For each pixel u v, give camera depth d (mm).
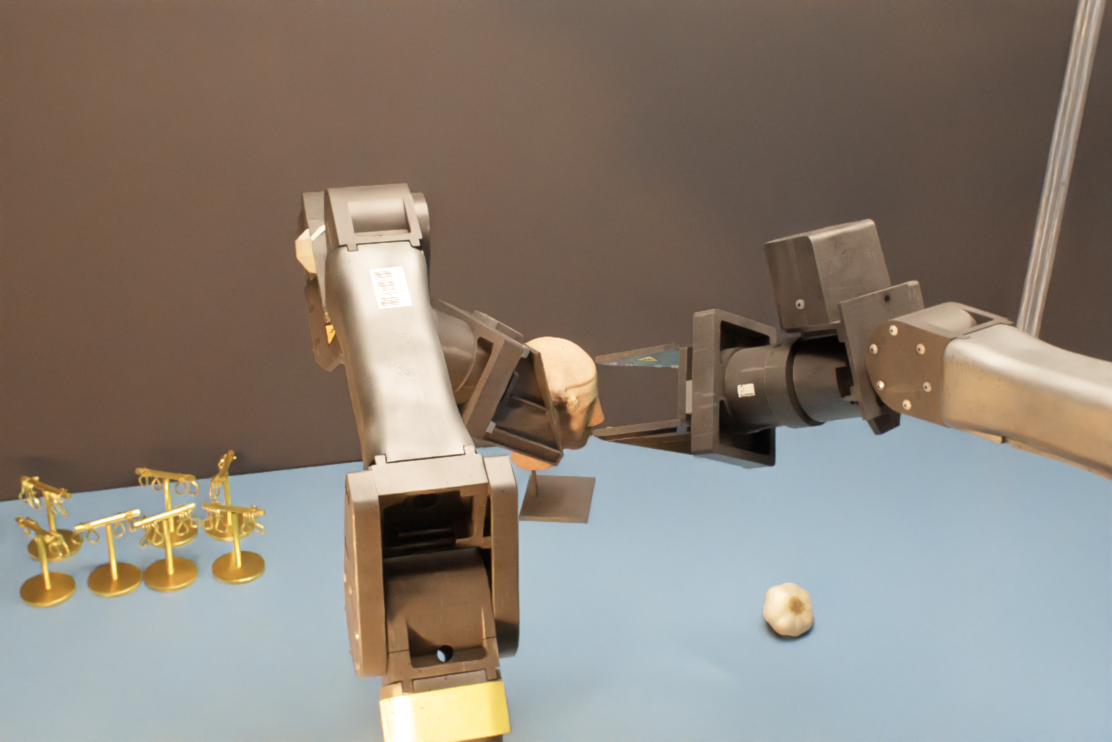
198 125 1428
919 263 1709
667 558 1500
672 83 1530
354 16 1417
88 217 1442
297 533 1520
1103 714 1315
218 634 1377
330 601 1424
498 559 801
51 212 1431
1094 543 1543
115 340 1507
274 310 1535
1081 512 1593
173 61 1394
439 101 1477
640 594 1447
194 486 1590
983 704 1322
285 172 1471
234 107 1428
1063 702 1328
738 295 1667
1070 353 863
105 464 1567
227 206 1472
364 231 928
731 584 1465
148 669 1332
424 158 1500
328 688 1317
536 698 1313
